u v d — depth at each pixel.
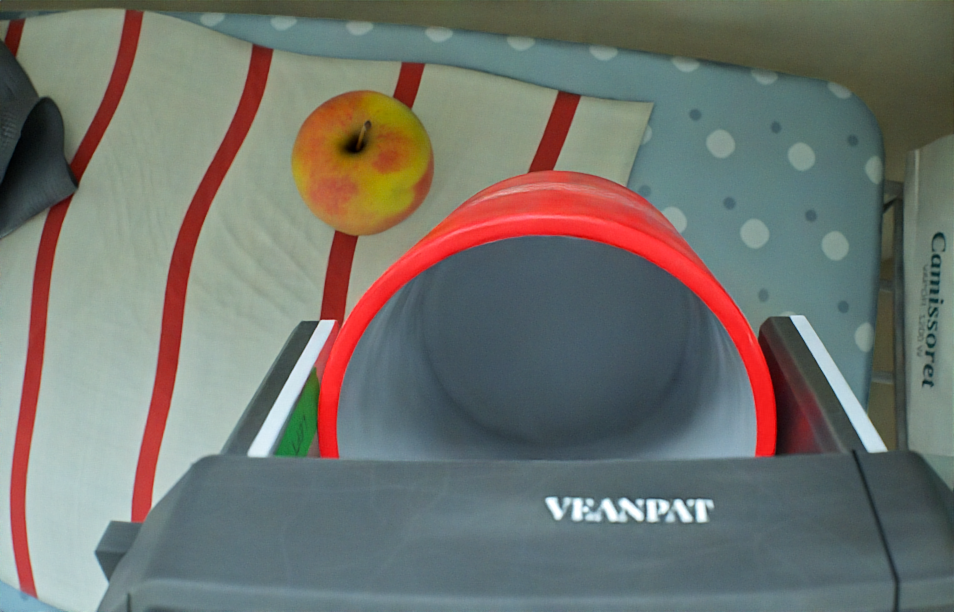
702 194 0.377
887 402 0.823
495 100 0.387
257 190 0.391
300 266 0.384
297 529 0.092
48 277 0.393
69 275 0.393
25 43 0.411
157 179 0.395
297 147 0.341
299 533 0.091
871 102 0.478
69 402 0.384
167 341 0.385
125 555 0.104
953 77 0.417
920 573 0.079
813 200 0.373
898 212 0.382
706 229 0.375
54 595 0.372
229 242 0.388
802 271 0.369
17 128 0.373
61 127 0.391
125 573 0.096
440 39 0.395
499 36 0.395
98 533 0.373
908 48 0.398
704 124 0.381
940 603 0.077
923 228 0.357
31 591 0.373
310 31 0.400
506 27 0.469
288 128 0.393
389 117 0.338
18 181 0.384
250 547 0.090
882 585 0.079
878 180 0.373
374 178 0.331
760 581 0.081
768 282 0.370
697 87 0.383
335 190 0.332
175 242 0.390
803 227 0.372
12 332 0.391
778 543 0.086
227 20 0.405
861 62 0.428
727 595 0.080
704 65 0.385
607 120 0.382
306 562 0.088
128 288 0.389
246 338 0.382
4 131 0.372
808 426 0.126
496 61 0.391
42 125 0.394
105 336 0.387
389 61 0.395
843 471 0.094
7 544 0.377
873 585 0.079
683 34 0.440
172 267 0.389
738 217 0.374
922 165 0.364
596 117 0.383
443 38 0.395
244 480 0.099
